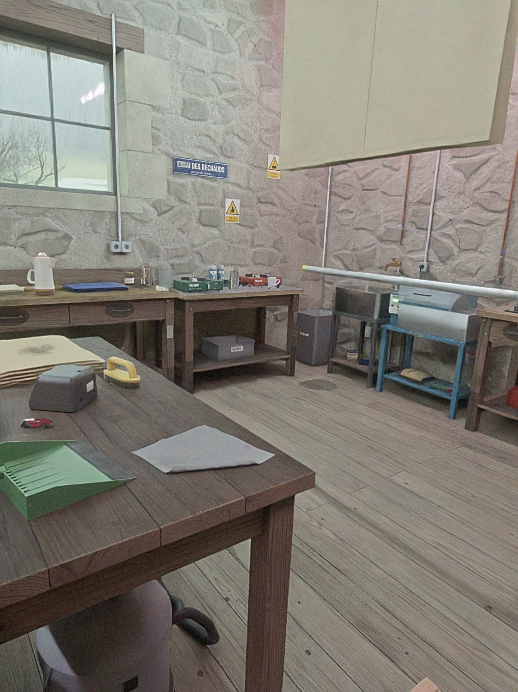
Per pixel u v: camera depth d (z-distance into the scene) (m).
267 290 4.178
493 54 1.493
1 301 2.849
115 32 3.524
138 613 1.175
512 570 1.999
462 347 3.519
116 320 3.338
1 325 2.908
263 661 1.110
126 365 1.488
